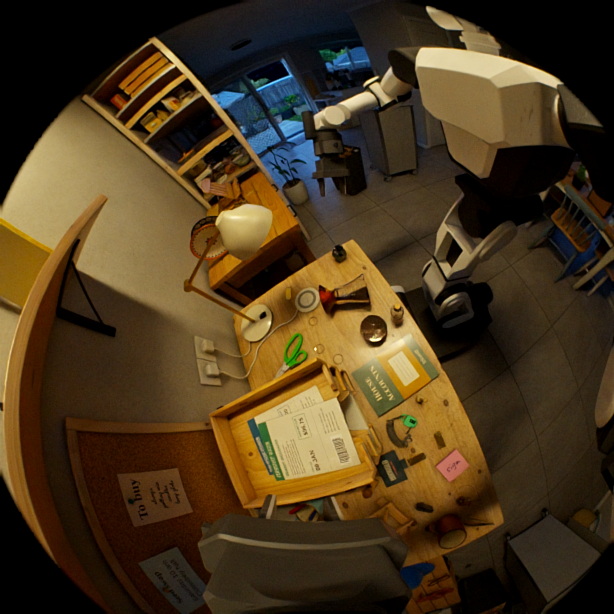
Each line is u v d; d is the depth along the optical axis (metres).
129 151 0.352
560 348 0.815
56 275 0.079
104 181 0.250
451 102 0.109
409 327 0.575
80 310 0.206
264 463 0.411
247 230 0.356
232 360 0.710
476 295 0.857
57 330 0.140
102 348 0.249
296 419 0.412
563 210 0.569
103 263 0.285
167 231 0.607
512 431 0.861
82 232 0.119
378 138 1.216
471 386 1.054
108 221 0.300
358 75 1.705
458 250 0.498
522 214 0.270
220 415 0.452
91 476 0.111
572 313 0.792
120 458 0.187
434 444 0.466
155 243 0.519
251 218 0.351
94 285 0.252
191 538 0.200
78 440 0.122
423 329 1.093
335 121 0.322
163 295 0.498
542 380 0.845
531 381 0.885
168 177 0.701
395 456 0.476
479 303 0.863
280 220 0.719
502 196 0.210
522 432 0.826
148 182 0.516
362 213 1.665
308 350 0.664
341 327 0.646
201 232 0.611
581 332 0.724
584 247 0.480
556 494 0.489
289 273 1.128
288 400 0.432
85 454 0.123
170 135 0.743
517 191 0.173
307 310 0.691
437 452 0.456
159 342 0.424
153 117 0.327
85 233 0.142
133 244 0.409
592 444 0.430
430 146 1.649
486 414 0.970
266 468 0.406
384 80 0.207
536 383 0.863
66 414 0.120
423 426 0.491
